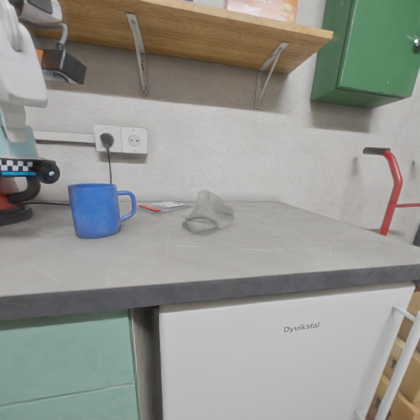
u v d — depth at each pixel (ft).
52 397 0.872
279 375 1.117
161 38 1.718
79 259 0.848
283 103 2.355
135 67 1.972
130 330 0.867
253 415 1.173
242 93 2.235
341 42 1.936
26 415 0.863
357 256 0.992
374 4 1.813
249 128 2.359
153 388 1.628
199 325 0.904
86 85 1.935
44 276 0.712
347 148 2.691
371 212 3.088
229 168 2.447
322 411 1.309
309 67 2.298
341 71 1.942
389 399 1.167
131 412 0.981
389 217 2.276
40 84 0.628
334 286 0.867
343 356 1.185
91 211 1.040
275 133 2.438
